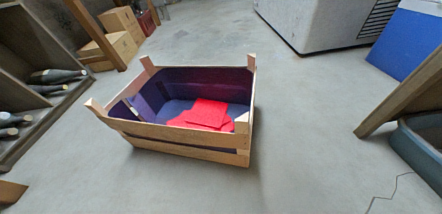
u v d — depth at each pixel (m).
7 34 0.773
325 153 0.467
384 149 0.451
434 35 0.512
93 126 0.704
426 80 0.302
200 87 0.649
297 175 0.433
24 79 0.865
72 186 0.504
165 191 0.451
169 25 1.825
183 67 0.584
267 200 0.399
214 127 0.553
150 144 0.514
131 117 0.553
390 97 0.373
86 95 0.914
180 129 0.361
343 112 0.567
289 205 0.385
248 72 0.518
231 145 0.367
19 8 0.698
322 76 0.736
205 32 1.453
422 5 0.530
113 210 0.434
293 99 0.652
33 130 0.678
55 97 0.829
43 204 0.474
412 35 0.571
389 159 0.430
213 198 0.420
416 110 0.423
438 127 0.444
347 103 0.595
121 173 0.513
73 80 0.953
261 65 0.885
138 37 1.420
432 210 0.342
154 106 0.673
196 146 0.442
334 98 0.623
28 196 0.500
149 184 0.473
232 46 1.134
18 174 0.568
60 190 0.499
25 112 0.762
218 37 1.309
